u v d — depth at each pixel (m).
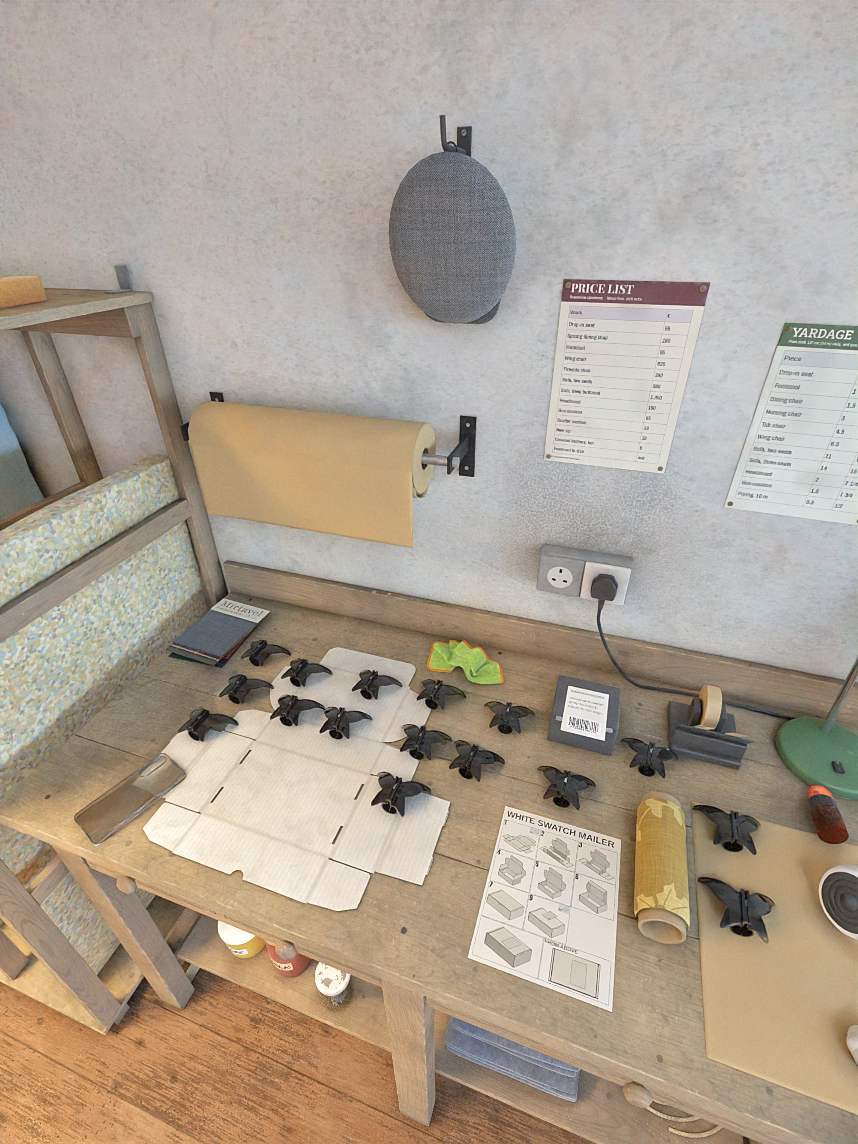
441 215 0.773
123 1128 1.228
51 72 0.935
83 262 1.110
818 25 0.633
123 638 1.246
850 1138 0.598
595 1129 1.076
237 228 0.973
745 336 0.814
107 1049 1.345
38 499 1.482
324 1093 1.273
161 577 1.317
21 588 0.982
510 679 1.187
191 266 1.039
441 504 1.139
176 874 0.845
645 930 0.757
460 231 0.780
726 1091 0.631
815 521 0.920
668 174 0.746
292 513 1.059
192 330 1.112
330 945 0.761
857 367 0.789
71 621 1.101
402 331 0.975
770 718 1.089
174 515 1.269
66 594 1.039
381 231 0.900
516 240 0.844
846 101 0.658
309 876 0.837
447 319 0.890
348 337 1.013
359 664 1.226
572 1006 0.700
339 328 1.010
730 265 0.776
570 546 1.093
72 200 1.047
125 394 1.256
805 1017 0.687
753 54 0.662
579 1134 1.076
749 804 0.933
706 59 0.677
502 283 0.825
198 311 1.085
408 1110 1.203
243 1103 1.260
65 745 1.052
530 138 0.773
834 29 0.631
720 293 0.797
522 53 0.729
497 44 0.732
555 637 1.198
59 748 1.046
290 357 1.073
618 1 0.675
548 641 1.210
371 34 0.769
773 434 0.870
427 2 0.732
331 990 1.173
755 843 0.875
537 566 1.143
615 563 1.042
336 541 1.285
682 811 0.924
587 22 0.693
